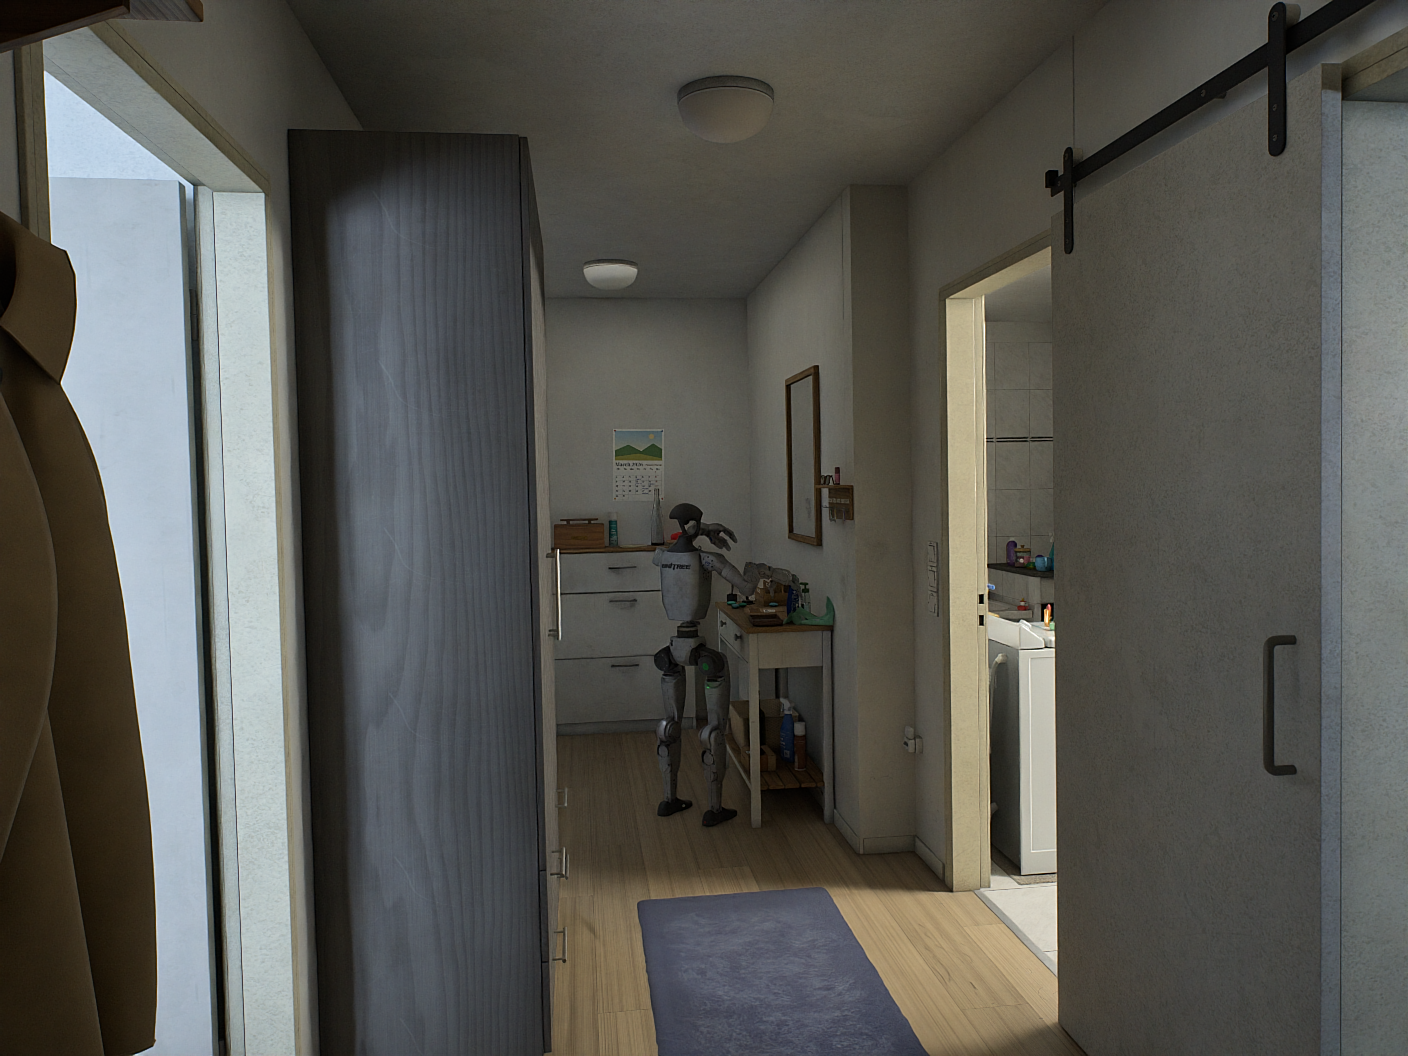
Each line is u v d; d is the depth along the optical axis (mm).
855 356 3802
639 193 3840
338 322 2282
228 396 2048
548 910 2416
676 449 6050
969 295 3363
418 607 2325
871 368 3812
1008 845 3716
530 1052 2393
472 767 2353
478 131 3136
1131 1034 2272
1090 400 2382
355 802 2321
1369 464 1683
